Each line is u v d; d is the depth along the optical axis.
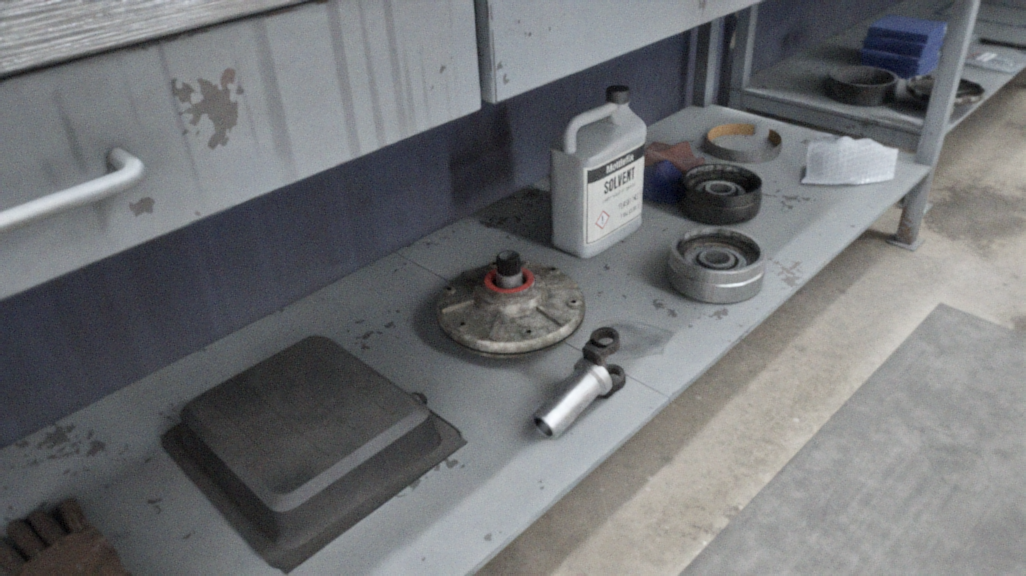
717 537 1.143
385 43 0.497
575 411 1.031
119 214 0.412
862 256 1.794
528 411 1.088
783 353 1.506
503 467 1.000
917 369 1.434
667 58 1.990
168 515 0.953
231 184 0.454
